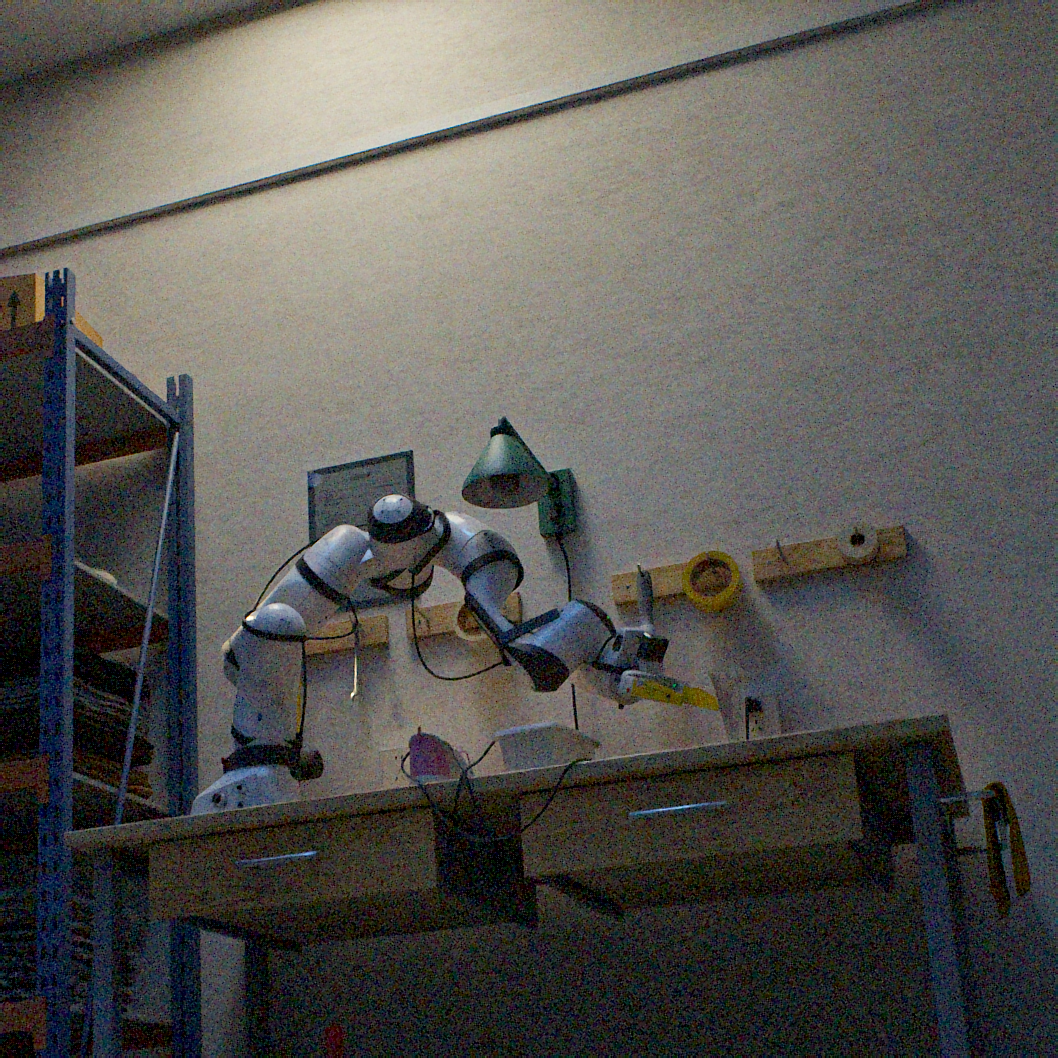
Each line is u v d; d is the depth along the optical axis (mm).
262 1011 3135
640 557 3163
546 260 3381
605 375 3276
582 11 3485
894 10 3220
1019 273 3029
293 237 3614
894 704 2933
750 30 3336
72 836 2675
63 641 2950
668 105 3363
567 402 3292
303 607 2918
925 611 2950
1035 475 2937
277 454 3502
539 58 3496
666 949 2976
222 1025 3248
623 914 2922
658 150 3348
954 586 2943
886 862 2658
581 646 2791
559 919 3058
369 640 3306
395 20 3650
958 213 3096
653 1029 2952
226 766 2833
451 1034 3081
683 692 2713
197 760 3377
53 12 3788
